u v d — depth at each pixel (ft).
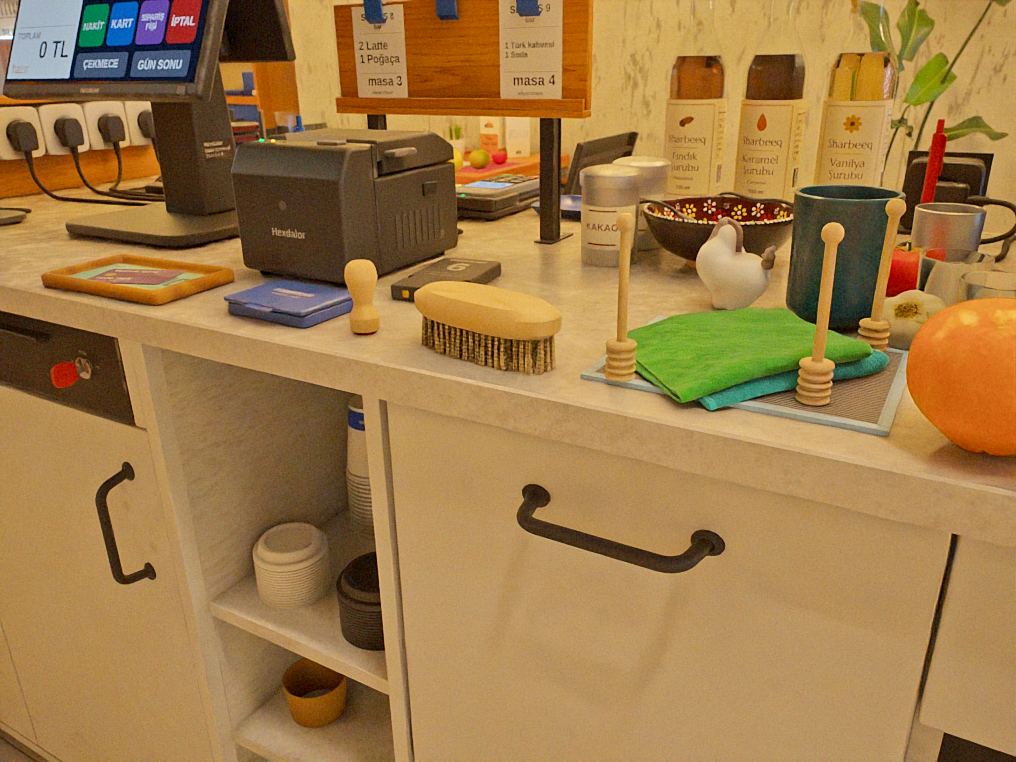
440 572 2.206
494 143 10.355
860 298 2.012
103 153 4.924
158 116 3.452
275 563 2.900
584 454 1.831
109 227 3.306
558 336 2.099
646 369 1.783
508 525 2.021
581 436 1.719
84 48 3.122
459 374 1.861
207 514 2.925
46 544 3.385
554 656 2.091
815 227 1.992
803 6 8.527
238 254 3.064
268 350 2.139
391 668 2.460
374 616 2.681
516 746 2.285
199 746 3.285
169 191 3.565
